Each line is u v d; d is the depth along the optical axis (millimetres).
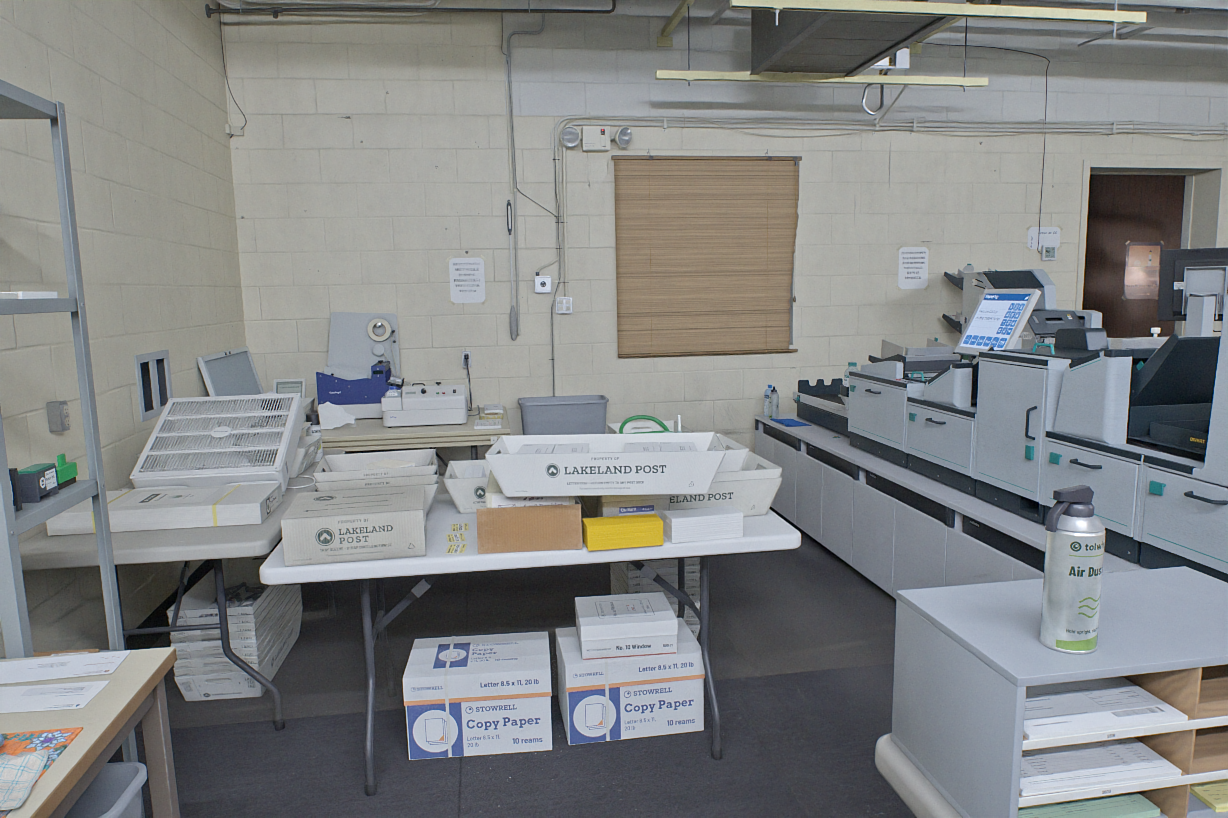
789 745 2643
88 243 3082
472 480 2727
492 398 5394
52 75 2855
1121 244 8130
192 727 2821
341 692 3057
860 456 4122
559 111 5202
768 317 5555
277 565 2257
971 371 3375
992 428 3120
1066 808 1075
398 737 2738
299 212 5053
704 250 5425
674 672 2695
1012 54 5598
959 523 3240
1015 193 5743
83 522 2585
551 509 2348
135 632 2681
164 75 3913
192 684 2959
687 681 2710
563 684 2747
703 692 2730
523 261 5300
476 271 5263
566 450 2398
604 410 5233
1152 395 2556
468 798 2399
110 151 3298
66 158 1952
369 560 2285
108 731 1376
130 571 3325
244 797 2419
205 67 4527
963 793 1093
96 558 2406
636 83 5249
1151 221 8145
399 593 4062
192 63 4316
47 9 2833
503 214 5240
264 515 2711
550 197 5269
